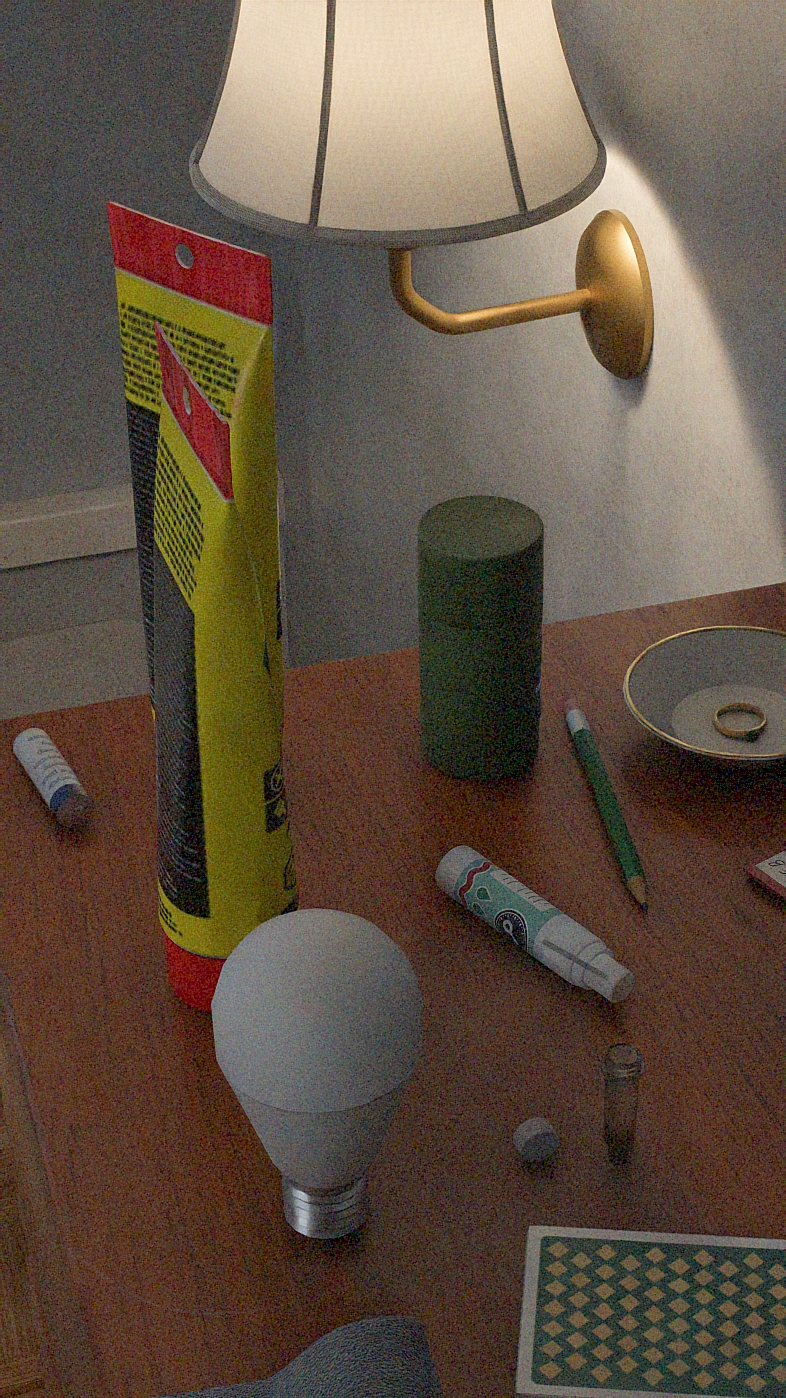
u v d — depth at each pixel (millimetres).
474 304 1947
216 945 808
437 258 2026
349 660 1004
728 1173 763
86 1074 805
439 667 911
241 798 774
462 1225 748
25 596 2794
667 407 1575
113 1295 727
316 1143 699
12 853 903
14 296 2622
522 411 1875
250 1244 743
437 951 853
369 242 1417
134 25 2501
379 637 2465
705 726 952
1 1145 2525
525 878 885
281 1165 718
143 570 873
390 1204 755
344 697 982
